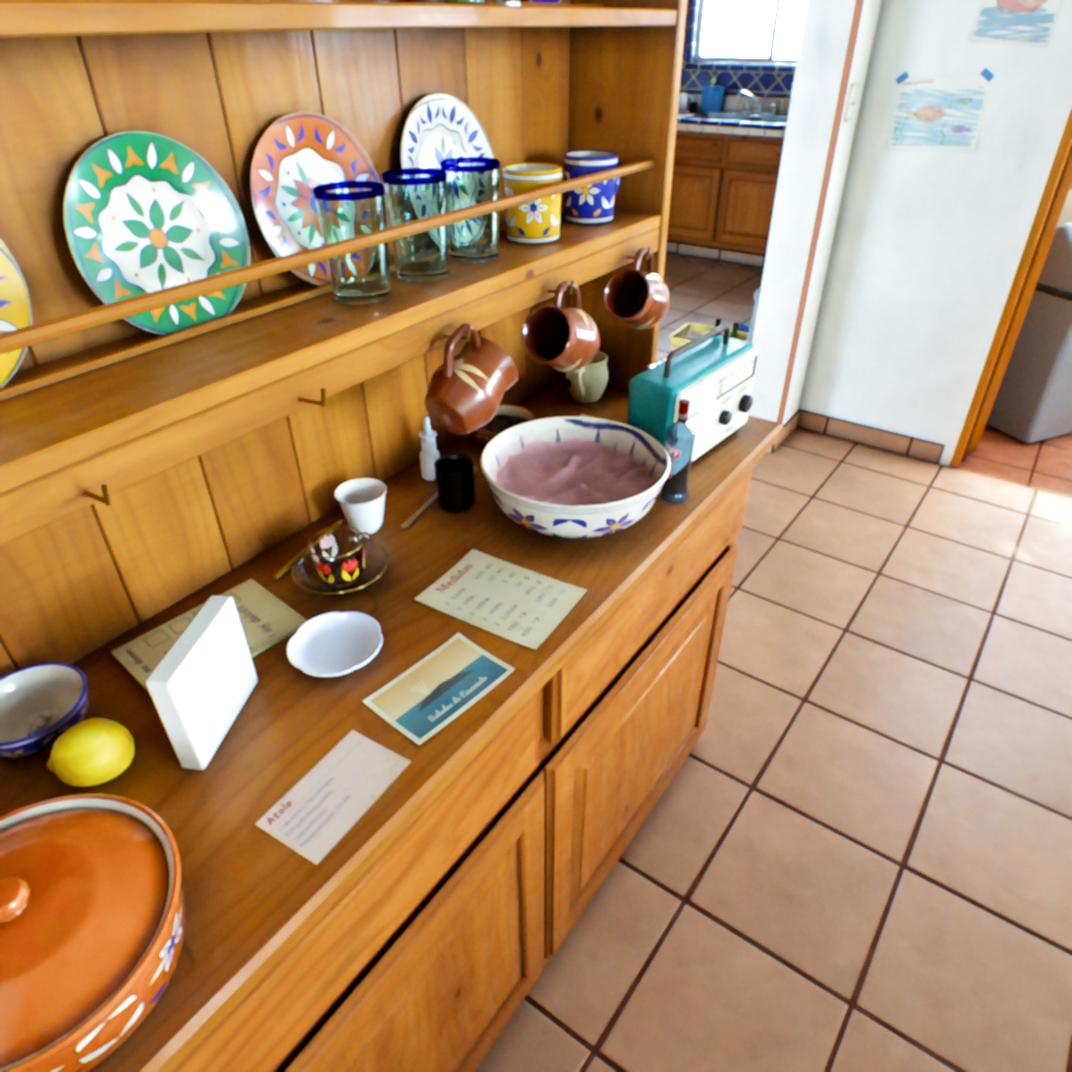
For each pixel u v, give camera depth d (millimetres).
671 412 1092
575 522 943
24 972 484
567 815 1123
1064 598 2291
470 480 1064
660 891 1529
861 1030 1311
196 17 547
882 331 2884
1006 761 1787
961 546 2523
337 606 914
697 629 1386
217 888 615
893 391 2966
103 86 672
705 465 1197
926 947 1428
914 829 1642
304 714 771
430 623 887
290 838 653
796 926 1466
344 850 643
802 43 2336
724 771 1775
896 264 2746
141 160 712
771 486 2857
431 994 924
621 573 964
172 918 541
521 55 1103
